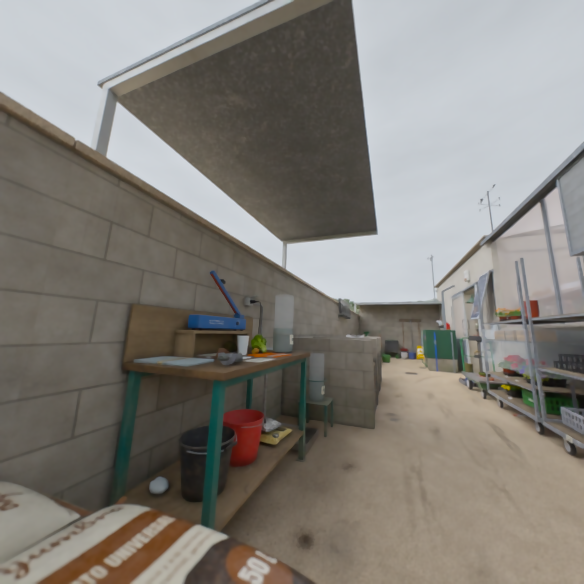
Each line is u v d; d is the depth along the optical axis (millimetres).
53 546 507
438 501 1489
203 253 1795
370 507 1422
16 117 897
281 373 2999
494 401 3804
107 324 1164
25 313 903
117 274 1216
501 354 4597
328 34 1026
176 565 469
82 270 1077
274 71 1178
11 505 627
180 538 531
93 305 1112
